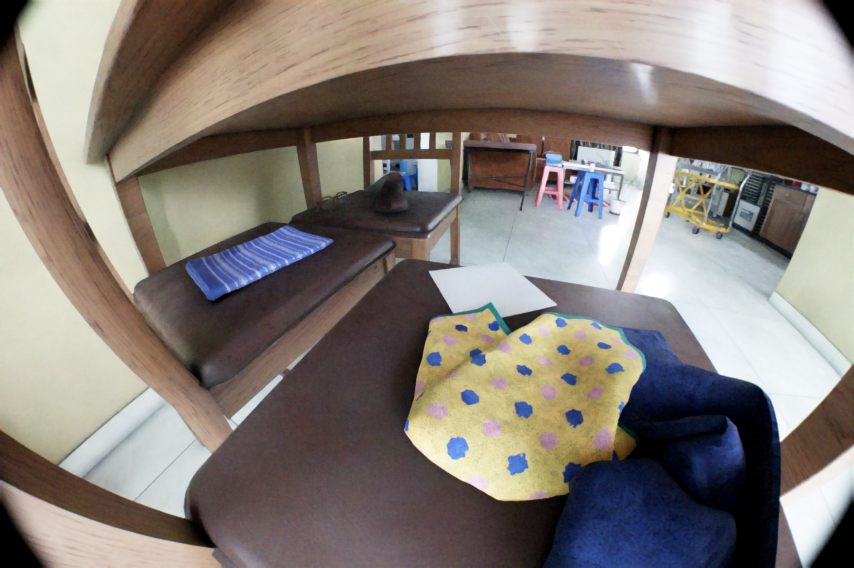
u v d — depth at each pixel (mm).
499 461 120
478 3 60
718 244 1753
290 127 791
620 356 164
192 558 68
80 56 199
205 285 291
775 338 637
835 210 417
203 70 113
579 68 69
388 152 933
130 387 458
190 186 590
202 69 113
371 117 753
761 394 84
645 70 54
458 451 125
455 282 330
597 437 119
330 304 387
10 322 171
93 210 346
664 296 1038
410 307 287
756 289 1013
